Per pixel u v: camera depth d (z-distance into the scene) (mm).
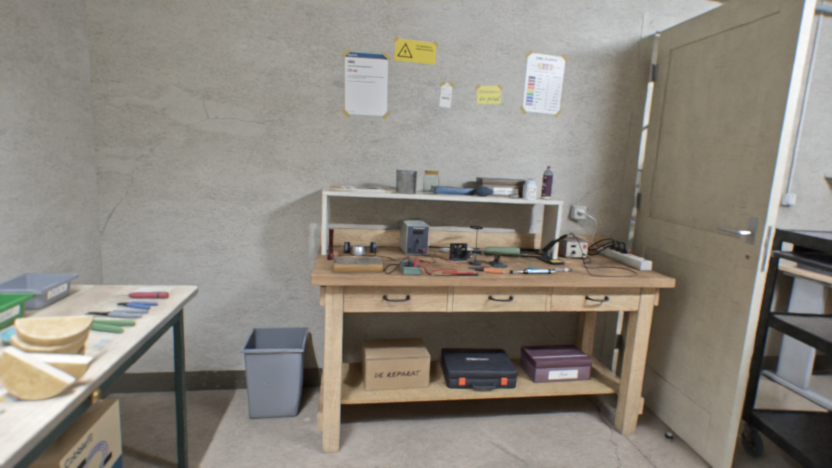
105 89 2091
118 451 1666
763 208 1789
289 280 2385
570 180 2565
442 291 1934
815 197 2873
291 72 2216
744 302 1863
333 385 1915
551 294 2027
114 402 1632
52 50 1804
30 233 1707
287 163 2284
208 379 2398
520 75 2415
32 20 1687
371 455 1962
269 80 2205
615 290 2080
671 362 2312
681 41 2307
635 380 2176
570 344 2490
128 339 1249
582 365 2306
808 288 2701
